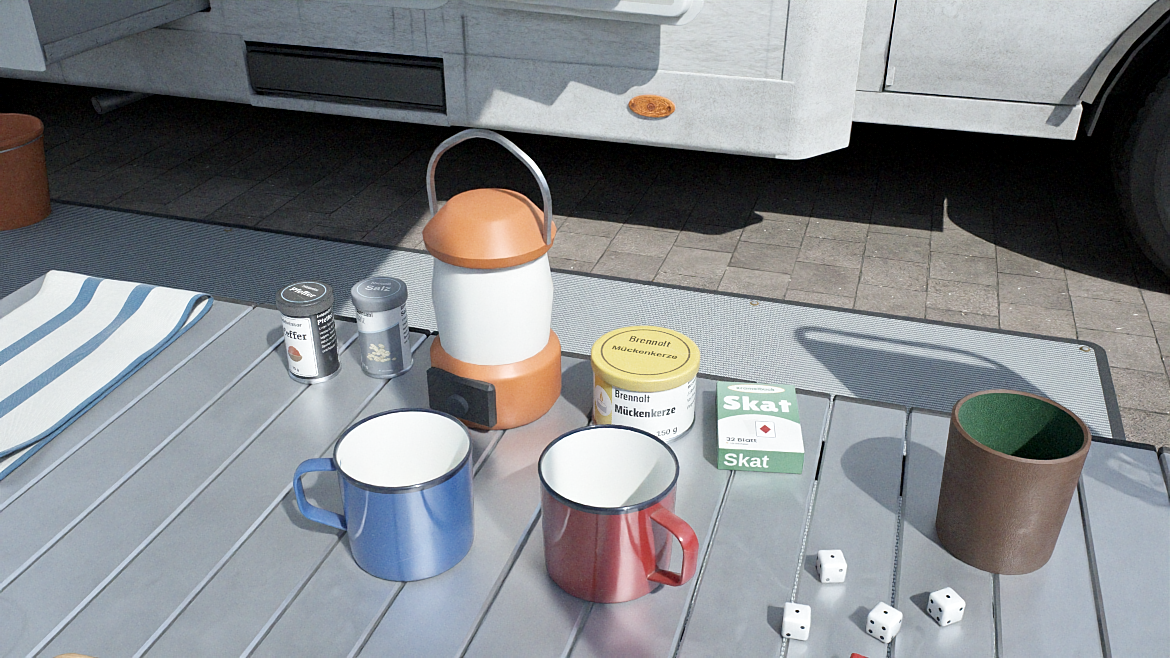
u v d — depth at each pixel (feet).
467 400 2.613
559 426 2.705
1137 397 7.076
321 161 11.041
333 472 2.539
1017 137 11.605
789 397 2.699
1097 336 7.790
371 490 2.080
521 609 2.140
